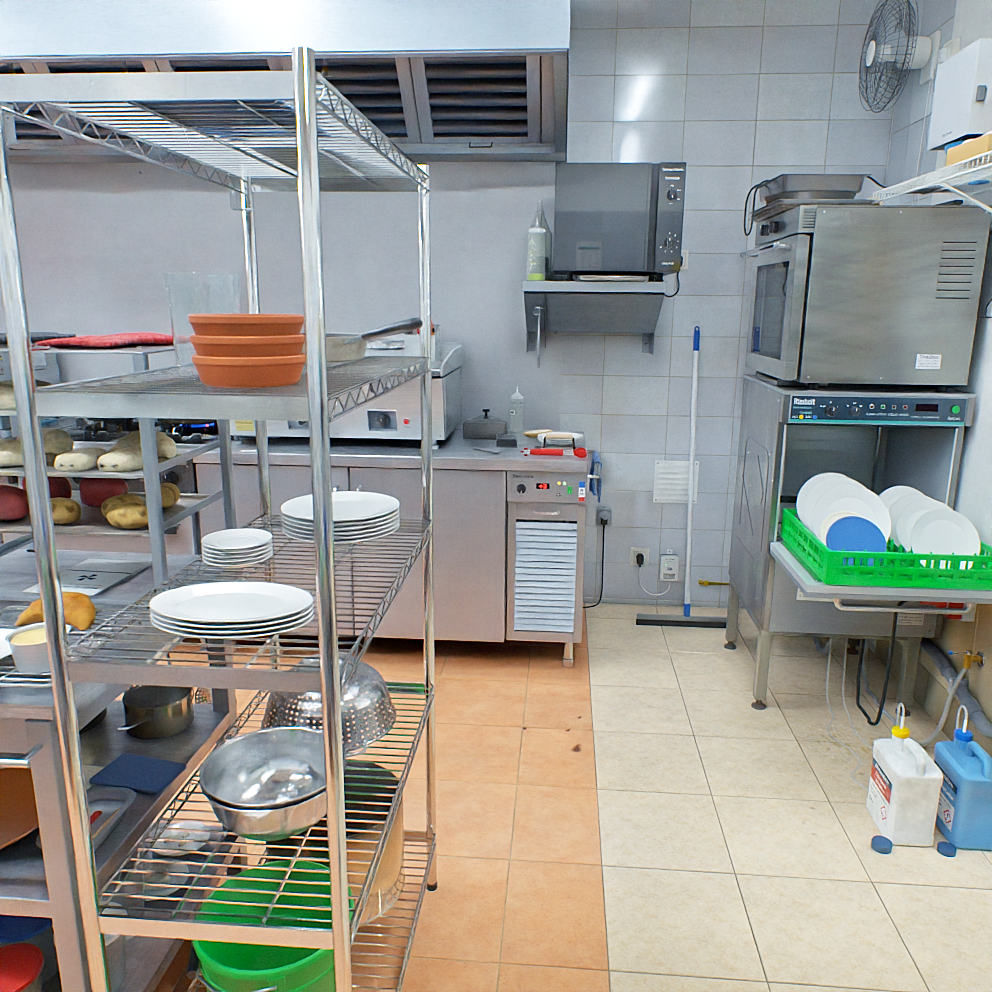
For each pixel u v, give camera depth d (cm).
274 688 106.4
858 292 255.2
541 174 351.8
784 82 336.3
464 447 319.9
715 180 347.1
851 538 242.6
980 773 214.3
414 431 311.2
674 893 201.3
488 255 361.4
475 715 287.0
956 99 233.8
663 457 376.3
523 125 323.9
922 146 307.1
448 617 315.3
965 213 247.5
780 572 276.8
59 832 122.0
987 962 181.0
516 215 356.5
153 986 151.1
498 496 302.5
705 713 290.0
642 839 221.5
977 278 251.5
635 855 215.0
